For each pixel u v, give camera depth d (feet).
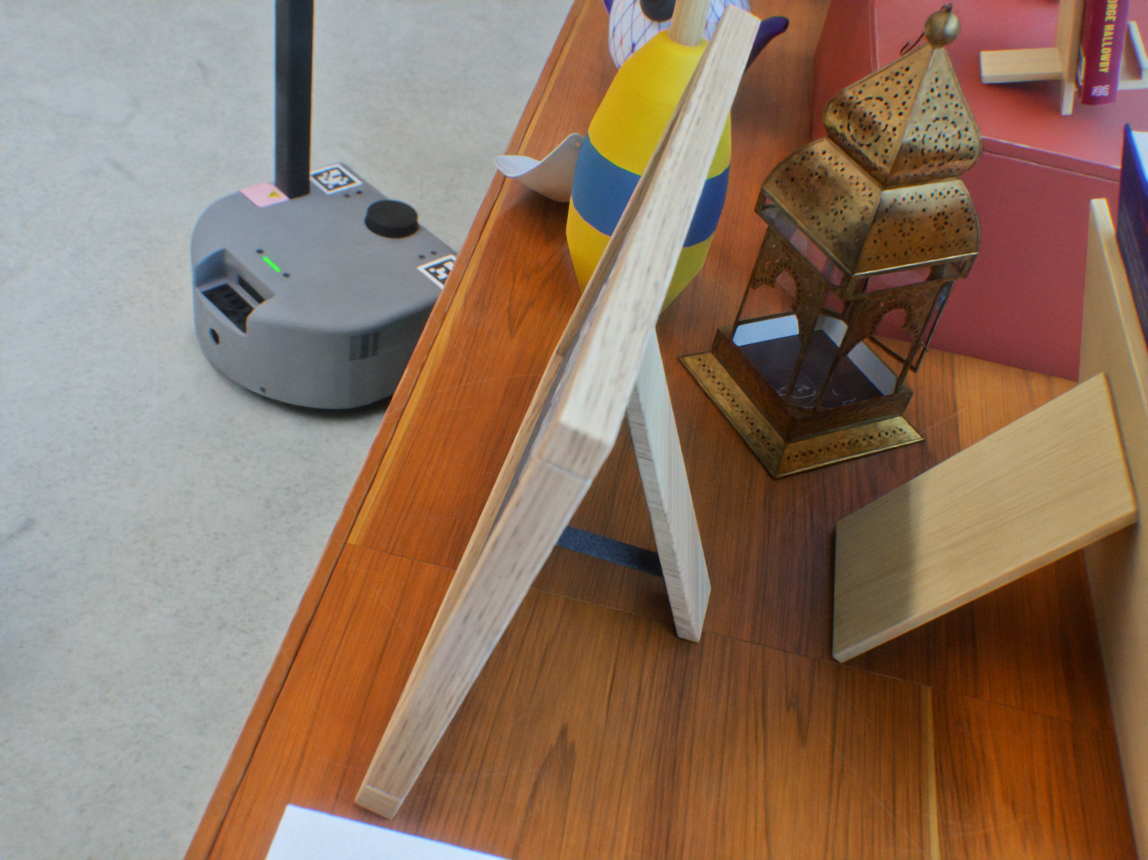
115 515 4.832
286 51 5.190
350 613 2.411
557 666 2.401
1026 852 2.270
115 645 4.403
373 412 5.497
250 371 5.274
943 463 2.624
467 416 2.877
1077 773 2.419
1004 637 2.649
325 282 5.254
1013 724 2.481
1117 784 2.416
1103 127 3.108
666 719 2.352
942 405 3.206
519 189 3.626
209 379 5.478
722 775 2.283
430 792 2.159
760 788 2.276
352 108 7.379
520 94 7.846
